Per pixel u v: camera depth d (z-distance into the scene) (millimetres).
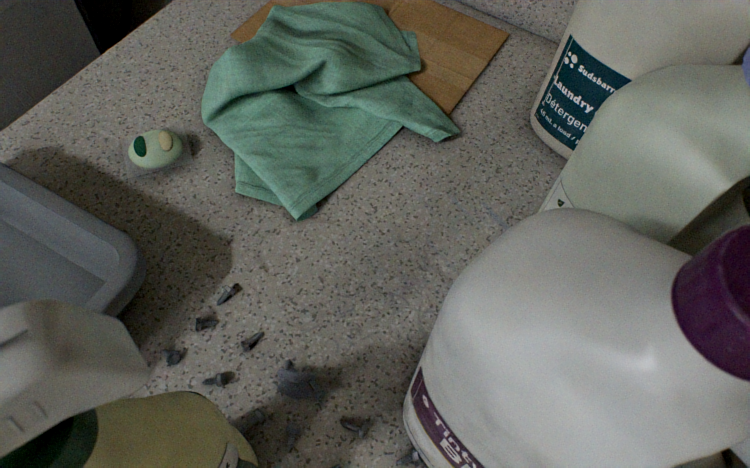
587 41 403
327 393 379
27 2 746
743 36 327
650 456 165
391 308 413
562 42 434
